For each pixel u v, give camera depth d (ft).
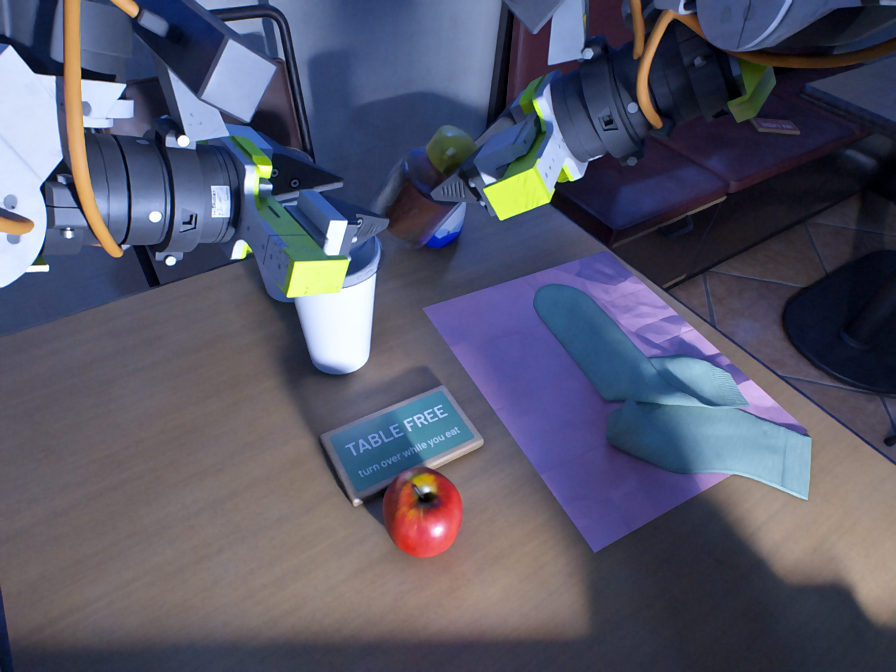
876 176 7.449
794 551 1.596
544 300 2.254
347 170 4.511
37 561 1.427
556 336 2.120
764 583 1.526
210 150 1.022
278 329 2.050
